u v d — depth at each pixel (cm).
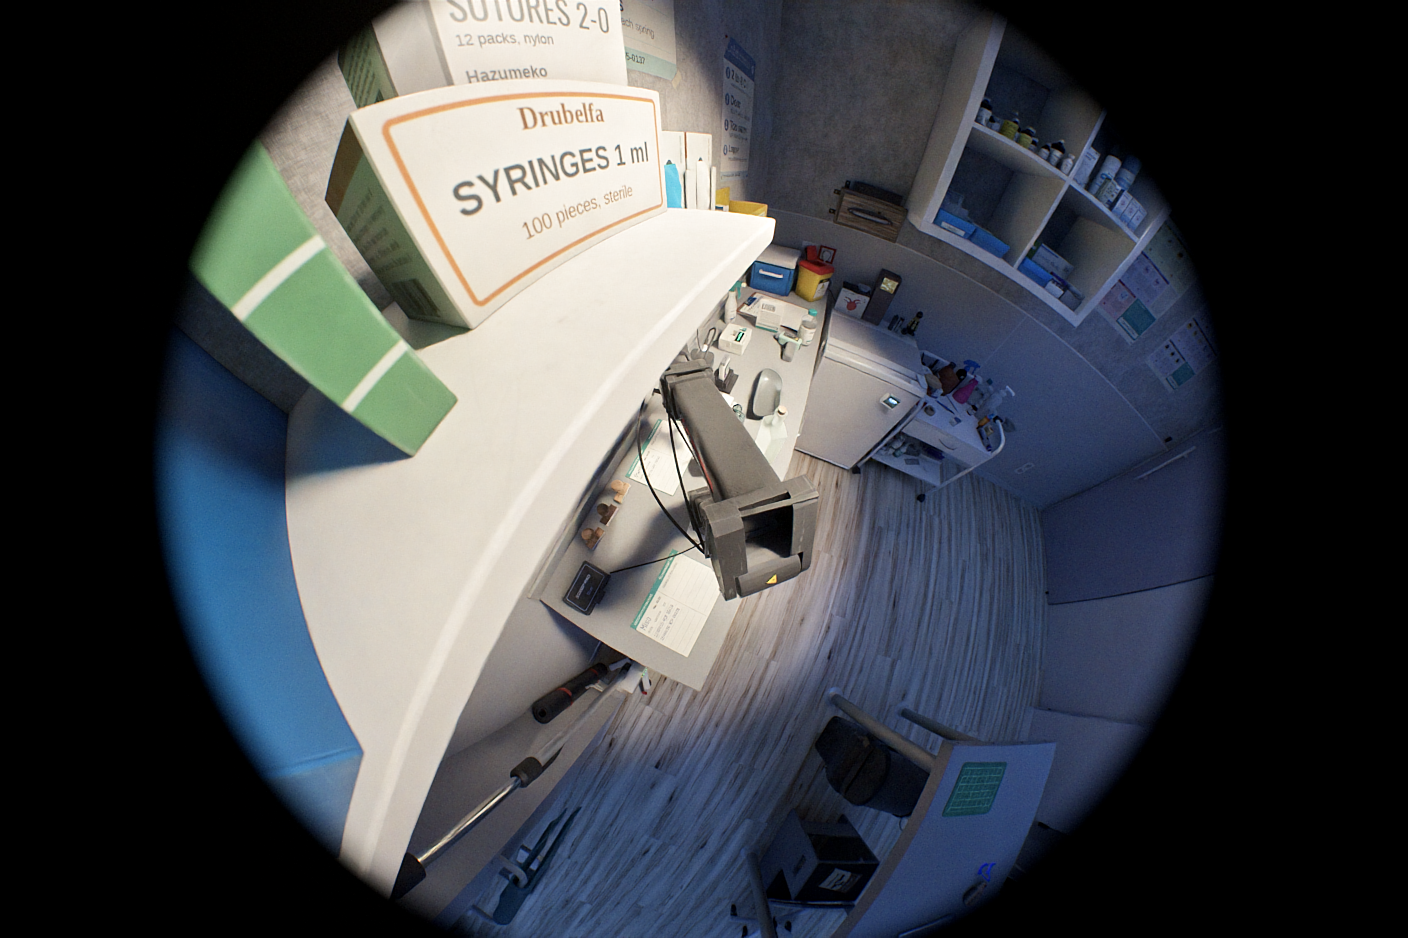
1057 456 95.1
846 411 120.5
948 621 106.8
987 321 80.9
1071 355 57.3
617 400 6.5
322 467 5.1
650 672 109.3
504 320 8.1
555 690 72.2
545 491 5.1
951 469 158.0
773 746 86.4
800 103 50.4
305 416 7.1
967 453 99.5
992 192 40.6
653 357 7.3
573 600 49.5
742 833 59.0
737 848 53.5
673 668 44.3
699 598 51.2
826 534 142.1
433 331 8.6
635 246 10.9
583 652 93.9
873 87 34.0
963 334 94.2
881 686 95.6
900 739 47.0
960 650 96.0
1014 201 34.0
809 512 18.5
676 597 51.4
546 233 8.7
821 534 142.4
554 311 7.9
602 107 6.4
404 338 8.9
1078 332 48.6
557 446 5.2
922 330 107.3
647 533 58.8
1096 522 71.3
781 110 55.5
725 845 55.1
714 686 105.2
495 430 5.4
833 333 104.1
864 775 48.1
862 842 37.1
